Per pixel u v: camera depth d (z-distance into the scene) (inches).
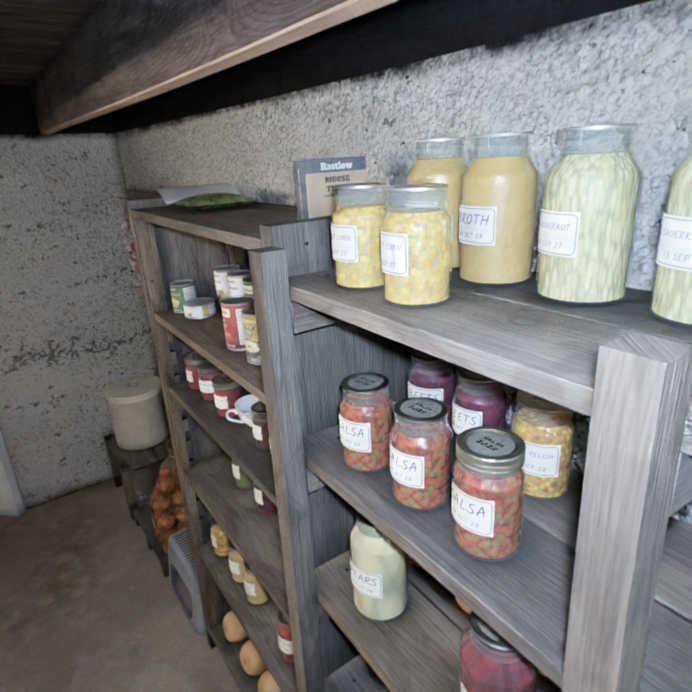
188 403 57.54
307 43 45.18
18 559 97.91
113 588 89.78
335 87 42.97
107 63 50.27
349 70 41.47
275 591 47.63
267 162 55.42
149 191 93.86
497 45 29.89
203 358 59.48
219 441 50.08
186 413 65.78
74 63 61.13
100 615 84.72
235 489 62.36
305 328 29.69
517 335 19.16
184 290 57.93
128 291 111.78
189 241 60.53
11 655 79.15
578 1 26.18
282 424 30.48
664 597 21.06
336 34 41.76
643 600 14.29
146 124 86.70
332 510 39.15
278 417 30.19
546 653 19.01
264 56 51.42
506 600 21.21
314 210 34.98
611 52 25.05
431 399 26.92
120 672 75.26
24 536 103.79
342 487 28.90
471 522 22.67
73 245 103.95
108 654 78.07
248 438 49.70
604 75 25.50
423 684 29.29
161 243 58.82
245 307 43.61
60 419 110.66
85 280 106.58
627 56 24.53
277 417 30.21
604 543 13.85
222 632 75.11
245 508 58.92
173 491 90.31
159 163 85.10
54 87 74.73
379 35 37.88
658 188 24.77
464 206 25.41
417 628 32.60
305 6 22.89
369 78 39.33
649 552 13.68
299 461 31.91
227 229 36.91
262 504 56.98
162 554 92.33
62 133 98.68
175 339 62.54
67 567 95.12
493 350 17.91
